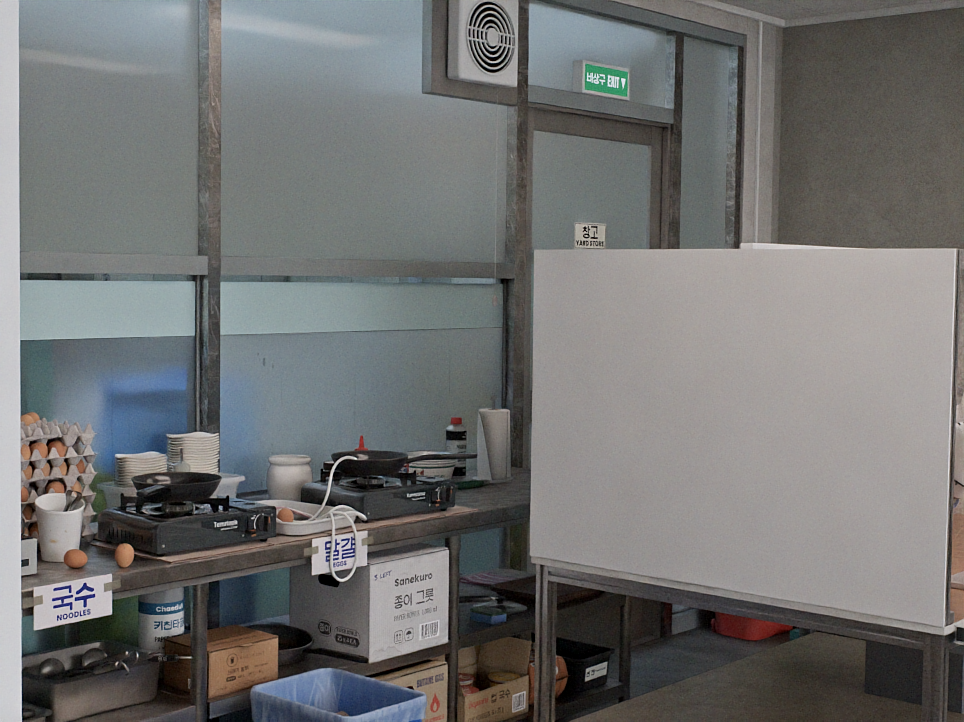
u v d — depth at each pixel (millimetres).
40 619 3237
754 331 3726
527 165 5526
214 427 4393
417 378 8305
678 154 6208
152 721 3517
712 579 3833
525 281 5549
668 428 3907
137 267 4159
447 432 5066
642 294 3948
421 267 5045
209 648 3691
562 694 4866
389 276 4928
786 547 3686
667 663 5880
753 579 3752
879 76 6481
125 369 8231
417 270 5030
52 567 3450
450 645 4322
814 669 4935
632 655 5997
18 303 1141
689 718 4365
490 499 4593
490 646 4770
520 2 5377
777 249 3675
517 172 5409
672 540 3911
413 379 8300
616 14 5830
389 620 4076
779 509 3696
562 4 5596
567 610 4747
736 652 6068
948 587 3437
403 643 4123
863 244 6557
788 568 3685
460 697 4420
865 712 4450
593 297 4056
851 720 4367
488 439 4972
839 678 4827
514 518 4479
